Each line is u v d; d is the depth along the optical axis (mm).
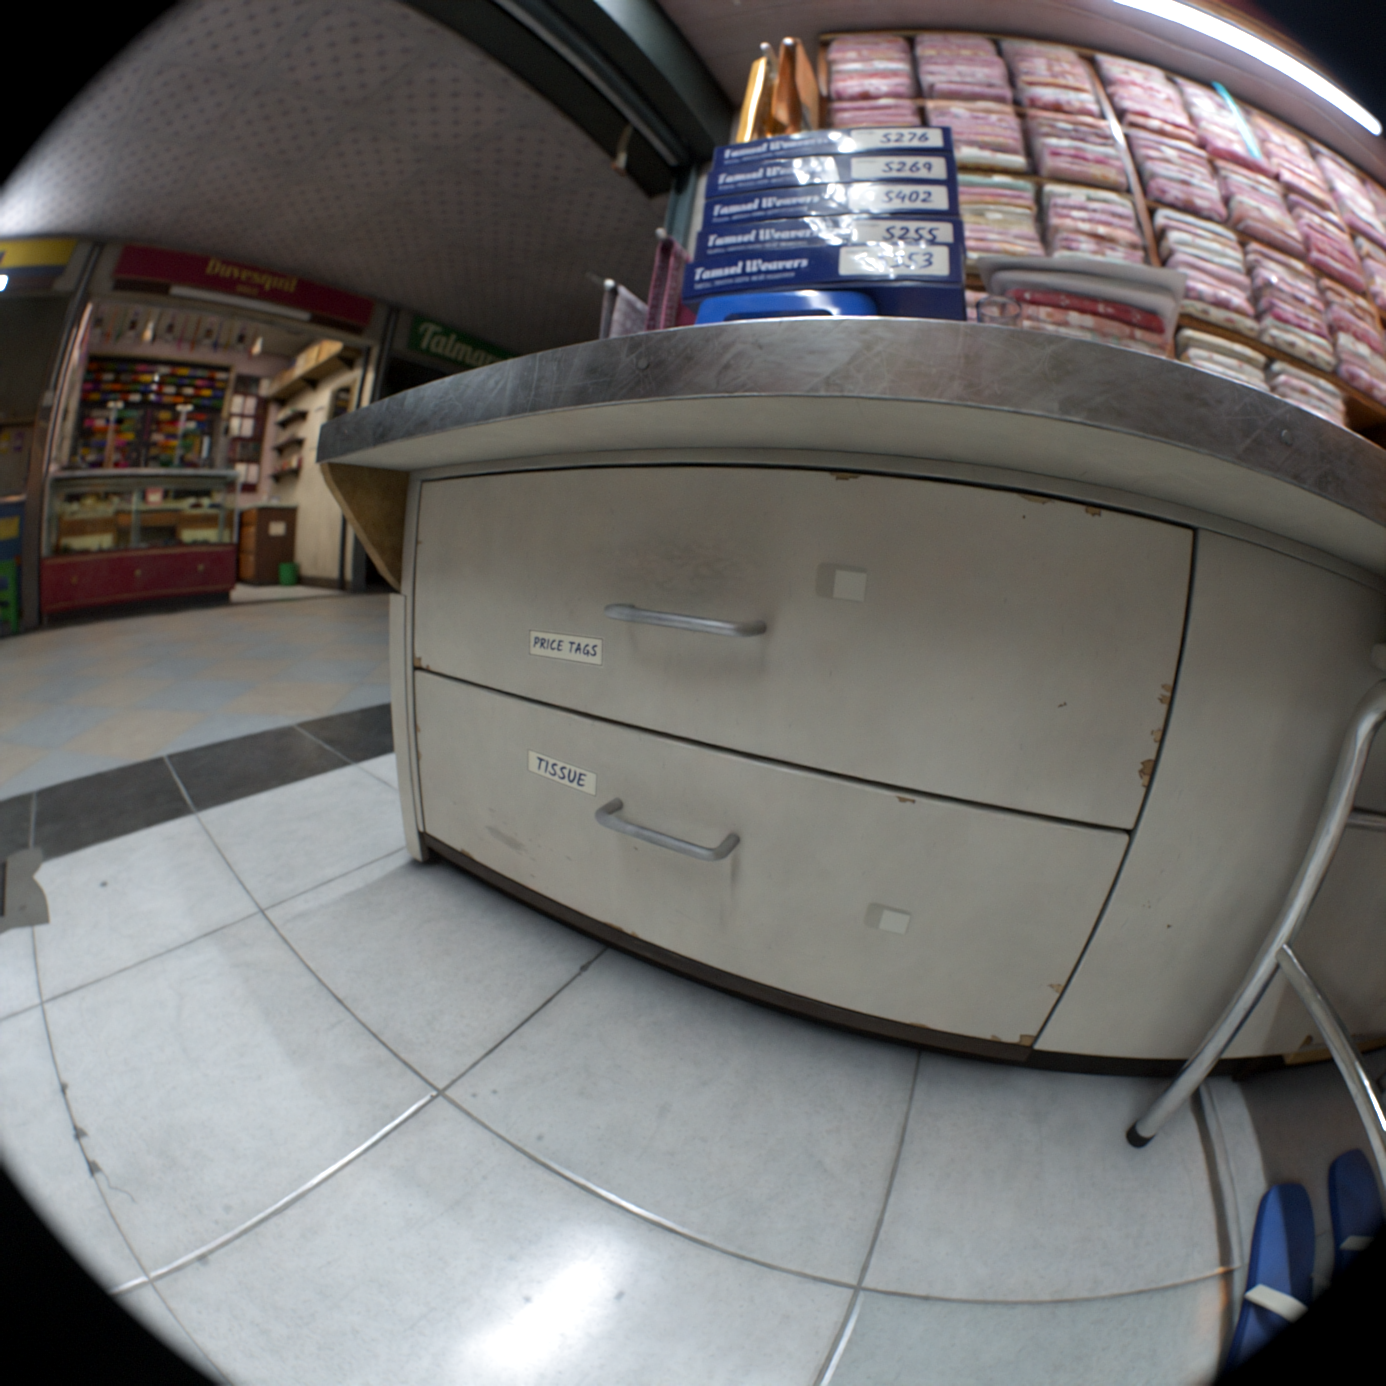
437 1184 193
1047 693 266
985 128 760
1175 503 216
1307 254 433
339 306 2687
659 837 347
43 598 1255
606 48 776
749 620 334
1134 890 251
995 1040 300
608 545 368
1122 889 255
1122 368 145
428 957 404
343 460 367
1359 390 482
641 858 397
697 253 604
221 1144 139
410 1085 264
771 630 329
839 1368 95
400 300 3077
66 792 377
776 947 361
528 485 390
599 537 370
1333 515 120
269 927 366
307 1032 272
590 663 388
